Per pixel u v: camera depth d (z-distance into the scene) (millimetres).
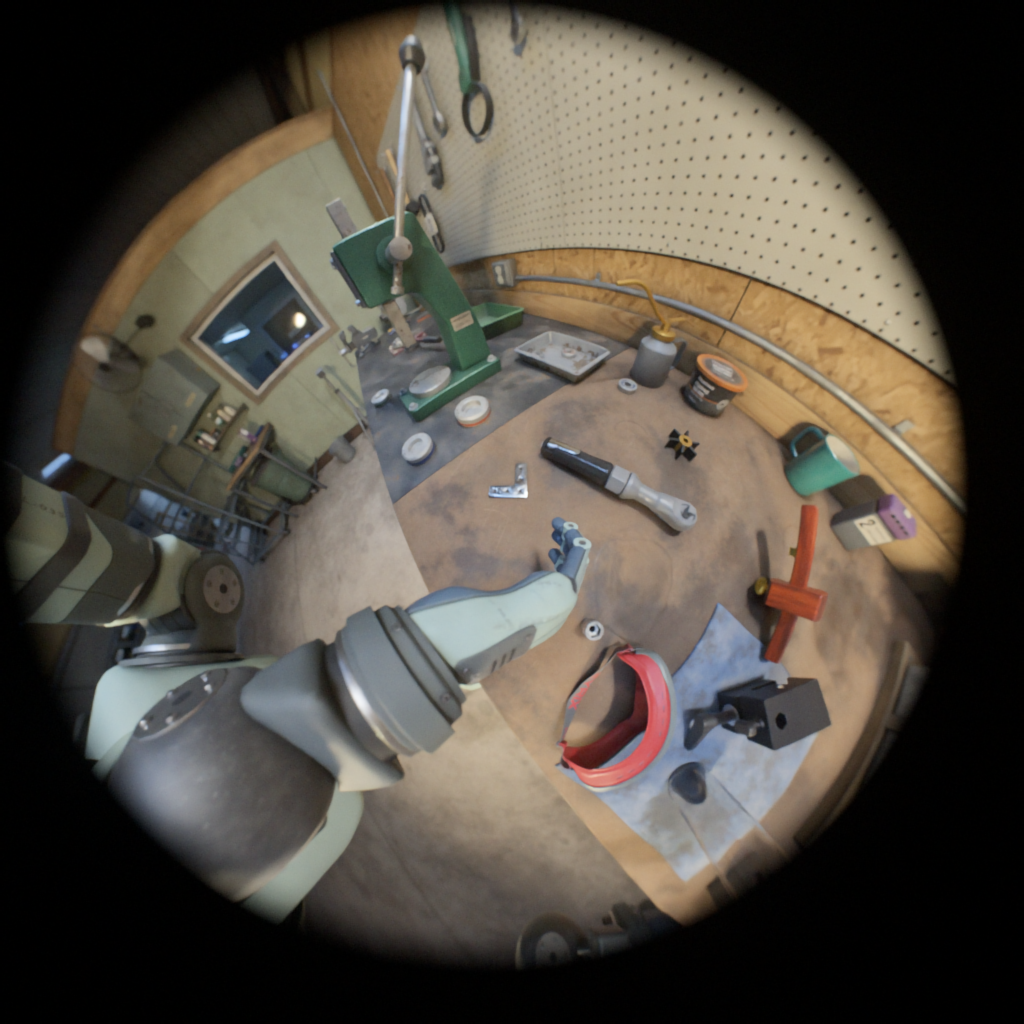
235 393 1001
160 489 745
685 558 182
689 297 201
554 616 78
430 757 601
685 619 151
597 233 225
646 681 106
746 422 215
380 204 556
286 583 1478
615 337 411
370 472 1783
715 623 131
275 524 2010
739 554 151
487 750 592
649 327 312
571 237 271
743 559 146
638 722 104
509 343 520
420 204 408
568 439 313
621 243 210
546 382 393
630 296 305
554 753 119
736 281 113
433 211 438
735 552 155
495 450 343
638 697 124
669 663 134
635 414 299
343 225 129
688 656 128
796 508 125
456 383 418
